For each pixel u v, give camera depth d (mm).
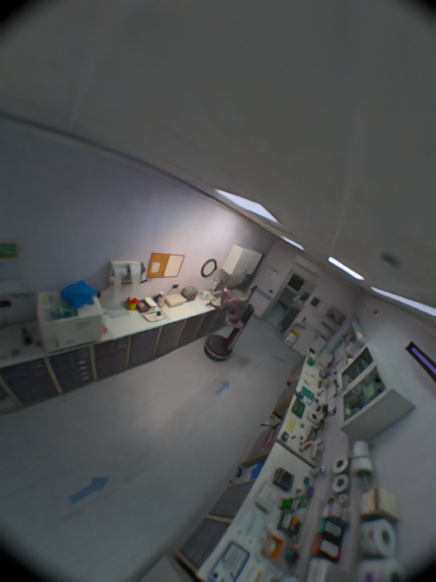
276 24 56
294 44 73
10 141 393
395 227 327
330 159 266
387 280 957
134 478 974
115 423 1400
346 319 4016
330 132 192
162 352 2626
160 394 2067
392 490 347
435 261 285
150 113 340
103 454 1032
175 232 2163
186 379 2519
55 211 927
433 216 178
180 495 992
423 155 106
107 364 1695
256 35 75
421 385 730
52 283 1178
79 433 1067
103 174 1085
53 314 1007
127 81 192
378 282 1305
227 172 772
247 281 5740
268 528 515
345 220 550
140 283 2041
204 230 2575
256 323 5382
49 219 916
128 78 182
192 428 1809
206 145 499
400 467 428
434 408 503
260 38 78
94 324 1310
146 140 619
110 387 1757
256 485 837
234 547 379
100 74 160
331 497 616
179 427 1749
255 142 355
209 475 1301
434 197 145
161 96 246
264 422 2288
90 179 1023
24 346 866
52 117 392
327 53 68
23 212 712
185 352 3049
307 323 4762
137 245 1819
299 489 812
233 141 398
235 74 147
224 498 971
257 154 423
